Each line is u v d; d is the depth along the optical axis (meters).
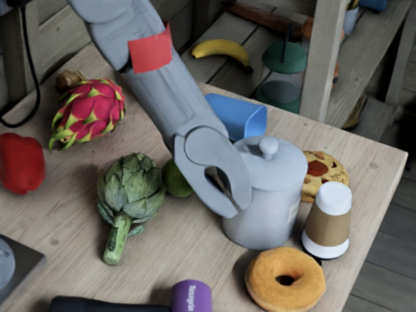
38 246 0.985
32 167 1.024
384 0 1.976
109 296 0.929
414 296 2.105
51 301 0.864
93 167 1.113
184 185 1.037
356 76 1.775
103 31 0.761
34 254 0.950
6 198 1.051
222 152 0.823
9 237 0.972
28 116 1.186
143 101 0.809
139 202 0.969
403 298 2.098
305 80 1.330
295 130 1.211
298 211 1.068
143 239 1.008
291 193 0.948
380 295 2.103
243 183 0.845
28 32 1.190
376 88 2.768
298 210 1.069
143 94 0.801
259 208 0.952
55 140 1.156
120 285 0.944
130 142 1.163
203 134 0.811
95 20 0.735
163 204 1.062
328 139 1.199
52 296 0.922
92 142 1.157
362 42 1.899
